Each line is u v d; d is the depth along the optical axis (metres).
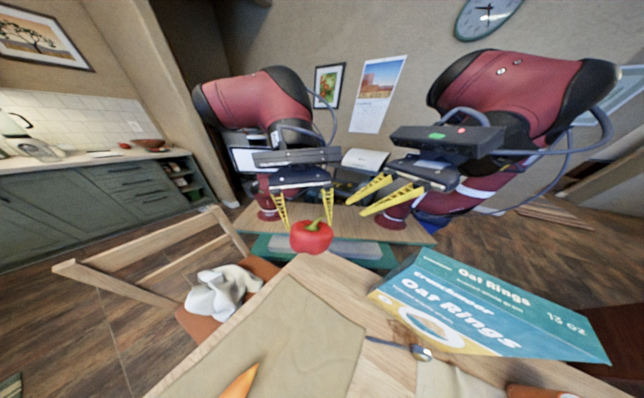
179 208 1.711
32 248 1.087
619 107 1.235
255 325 0.364
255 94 0.224
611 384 0.724
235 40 1.581
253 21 1.382
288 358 0.317
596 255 1.498
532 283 1.189
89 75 1.189
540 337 0.185
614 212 2.359
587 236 1.772
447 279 0.232
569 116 0.170
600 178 2.441
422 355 0.329
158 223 1.643
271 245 1.150
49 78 1.083
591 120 1.324
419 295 0.288
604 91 0.161
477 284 0.227
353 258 1.178
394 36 0.988
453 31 0.861
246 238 1.497
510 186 1.867
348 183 1.858
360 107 1.332
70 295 0.968
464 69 0.213
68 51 1.080
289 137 0.224
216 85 0.222
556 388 0.297
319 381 0.290
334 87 1.340
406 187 0.212
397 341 0.351
